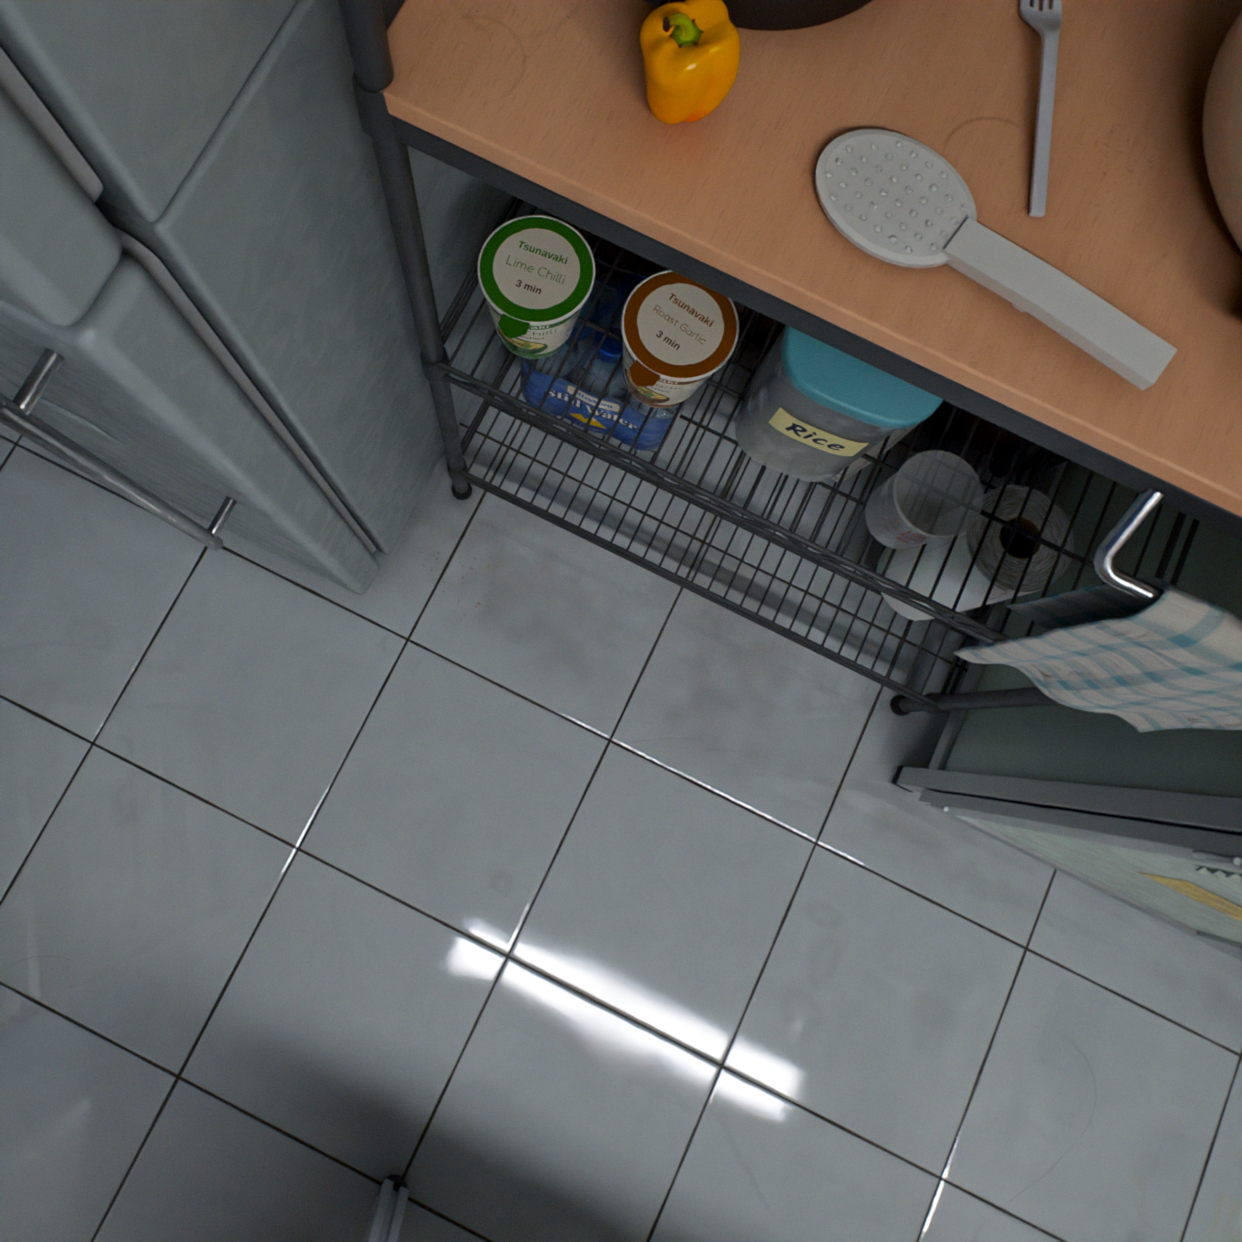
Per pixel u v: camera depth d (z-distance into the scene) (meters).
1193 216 0.470
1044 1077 1.171
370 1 0.410
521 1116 1.139
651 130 0.467
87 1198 1.105
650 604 1.256
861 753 1.232
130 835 1.178
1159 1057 1.180
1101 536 1.025
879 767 1.230
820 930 1.191
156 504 0.633
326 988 1.156
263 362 0.593
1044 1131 1.159
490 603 1.247
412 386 0.947
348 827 1.190
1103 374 0.453
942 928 1.197
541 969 1.169
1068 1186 1.149
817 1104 1.155
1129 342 0.437
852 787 1.224
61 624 1.220
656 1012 1.166
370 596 1.243
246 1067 1.136
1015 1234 1.138
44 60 0.321
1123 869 0.935
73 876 1.167
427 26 0.472
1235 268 0.466
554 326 0.732
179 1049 1.137
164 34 0.370
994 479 1.306
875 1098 1.158
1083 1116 1.164
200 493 0.862
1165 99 0.481
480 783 1.206
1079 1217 1.144
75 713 1.201
